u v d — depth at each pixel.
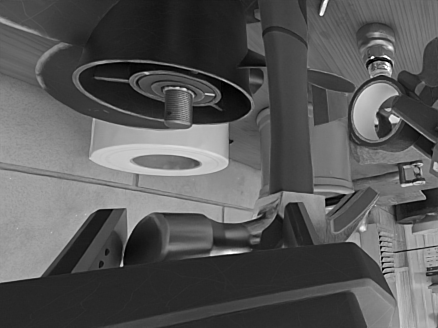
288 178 0.206
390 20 0.475
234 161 0.919
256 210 0.201
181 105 0.338
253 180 0.981
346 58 0.542
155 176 0.698
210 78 0.346
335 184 0.636
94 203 0.595
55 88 0.410
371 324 0.133
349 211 0.237
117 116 0.441
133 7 0.308
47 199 0.545
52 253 0.540
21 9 0.281
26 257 0.517
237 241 0.169
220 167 0.636
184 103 0.340
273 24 0.233
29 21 0.287
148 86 0.340
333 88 0.455
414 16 0.474
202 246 0.153
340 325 0.106
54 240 0.544
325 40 0.497
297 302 0.110
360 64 0.561
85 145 0.600
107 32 0.302
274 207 0.192
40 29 0.292
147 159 0.600
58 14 0.291
